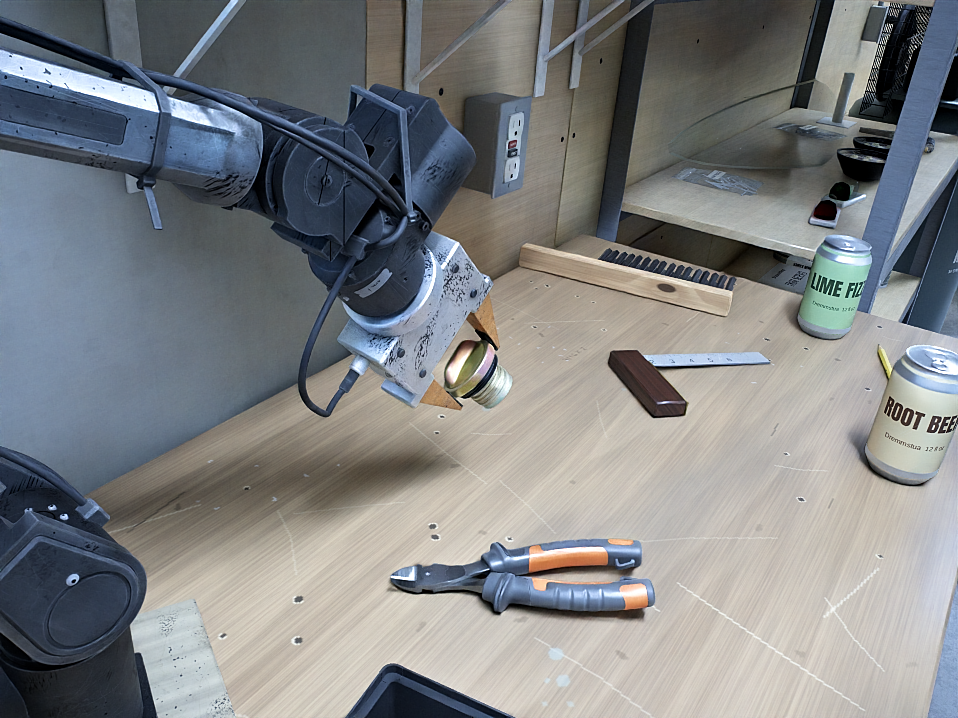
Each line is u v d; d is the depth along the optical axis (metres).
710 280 1.135
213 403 0.797
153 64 0.629
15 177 0.569
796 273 1.896
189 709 0.498
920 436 0.759
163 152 0.361
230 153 0.385
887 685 0.575
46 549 0.371
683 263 1.272
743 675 0.573
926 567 0.688
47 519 0.375
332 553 0.649
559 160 1.238
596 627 0.602
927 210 1.641
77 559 0.385
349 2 0.778
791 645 0.601
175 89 0.588
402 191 0.472
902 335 1.097
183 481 0.714
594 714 0.536
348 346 0.549
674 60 1.487
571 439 0.817
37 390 0.635
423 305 0.524
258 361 0.831
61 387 0.652
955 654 1.824
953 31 1.054
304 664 0.553
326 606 0.600
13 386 0.618
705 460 0.802
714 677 0.570
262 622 0.582
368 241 0.474
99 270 0.647
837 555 0.693
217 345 0.777
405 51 0.862
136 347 0.700
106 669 0.437
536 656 0.574
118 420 0.709
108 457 0.712
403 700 0.457
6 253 0.581
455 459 0.773
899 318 2.022
